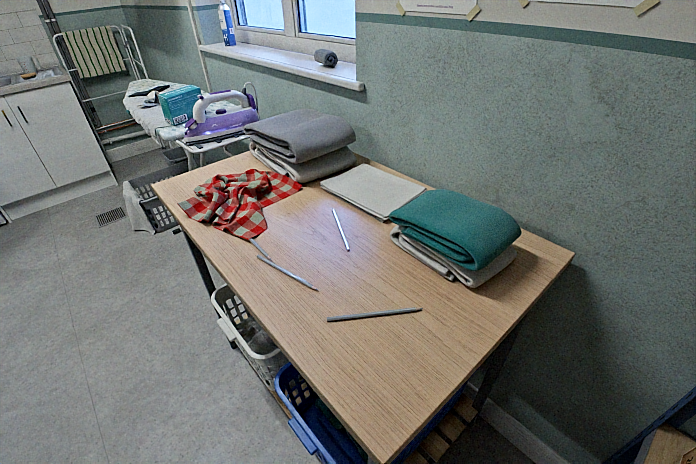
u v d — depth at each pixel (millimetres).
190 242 1146
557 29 589
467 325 583
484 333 569
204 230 831
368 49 945
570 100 623
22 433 1245
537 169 728
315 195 943
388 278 680
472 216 666
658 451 662
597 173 640
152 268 1986
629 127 570
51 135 2368
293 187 972
